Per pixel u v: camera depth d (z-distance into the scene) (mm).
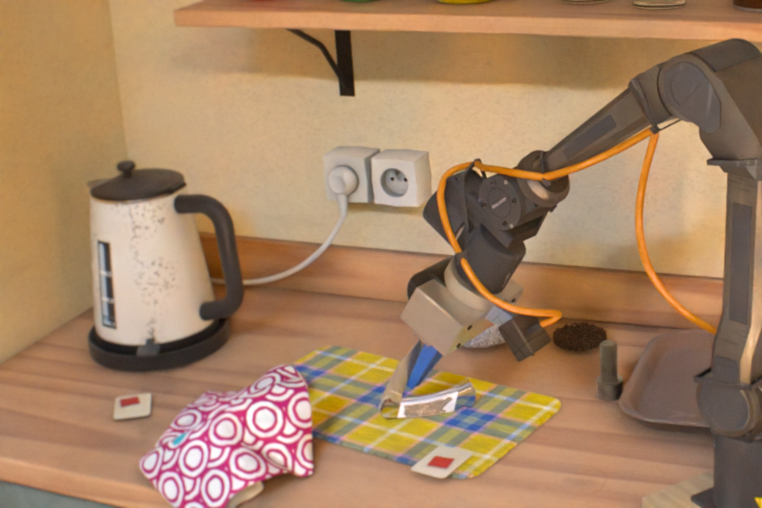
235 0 1565
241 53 1739
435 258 1725
